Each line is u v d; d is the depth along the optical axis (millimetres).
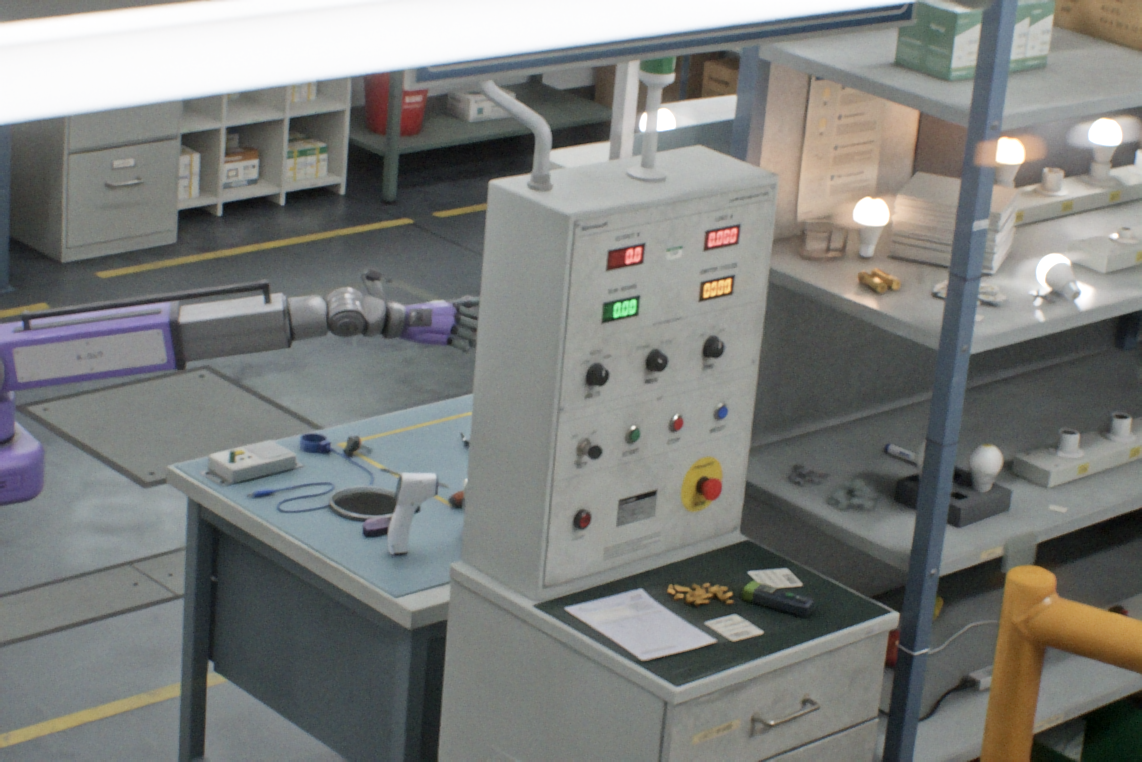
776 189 4722
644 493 4732
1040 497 5090
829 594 4761
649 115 4596
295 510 5192
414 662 4920
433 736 5087
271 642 5318
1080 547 5924
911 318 4710
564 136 10690
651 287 4585
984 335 4661
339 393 7960
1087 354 5857
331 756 5963
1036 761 5654
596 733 4551
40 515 6996
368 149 9708
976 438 5342
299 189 9762
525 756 4701
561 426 4543
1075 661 5395
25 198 8912
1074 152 5596
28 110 987
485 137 9948
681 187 4596
